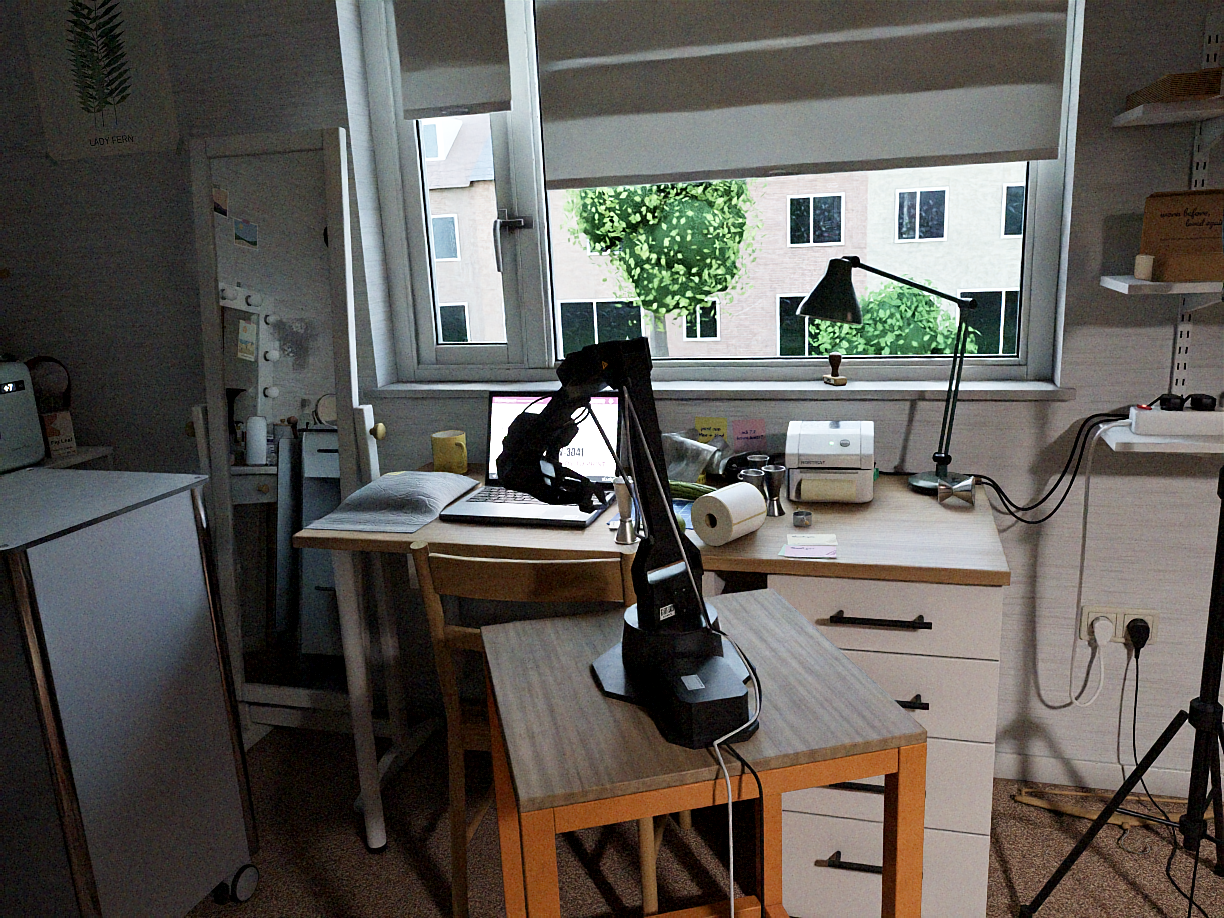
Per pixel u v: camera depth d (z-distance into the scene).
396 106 2.364
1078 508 2.044
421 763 2.412
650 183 2.141
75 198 2.552
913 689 1.603
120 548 1.600
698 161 2.107
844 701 1.177
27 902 1.598
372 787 2.024
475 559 1.568
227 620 2.364
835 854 1.720
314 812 2.226
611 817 1.037
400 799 2.261
